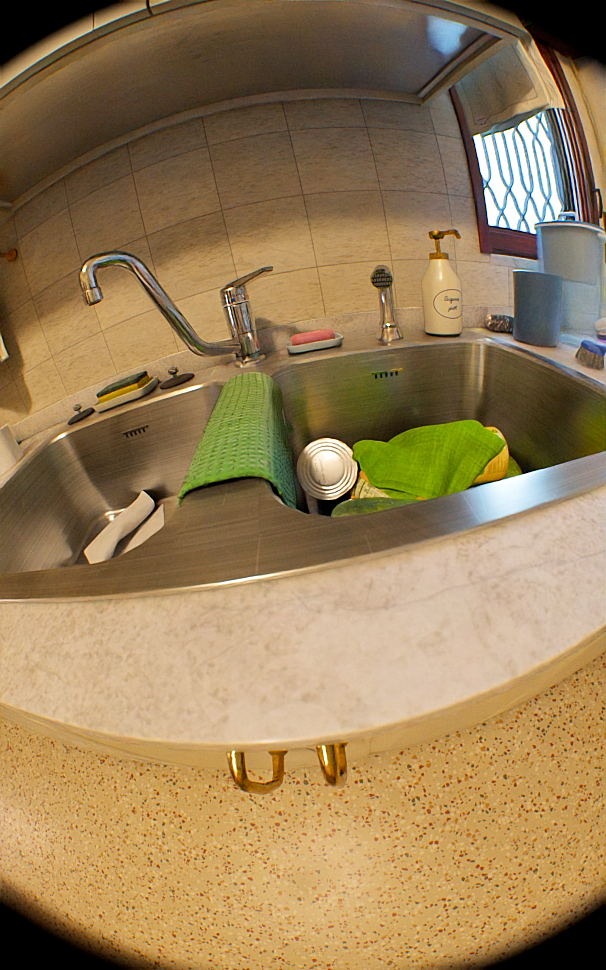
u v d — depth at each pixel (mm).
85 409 551
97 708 85
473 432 325
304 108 265
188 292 472
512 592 101
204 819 488
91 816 423
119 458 487
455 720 308
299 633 109
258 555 141
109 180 299
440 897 205
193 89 174
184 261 436
